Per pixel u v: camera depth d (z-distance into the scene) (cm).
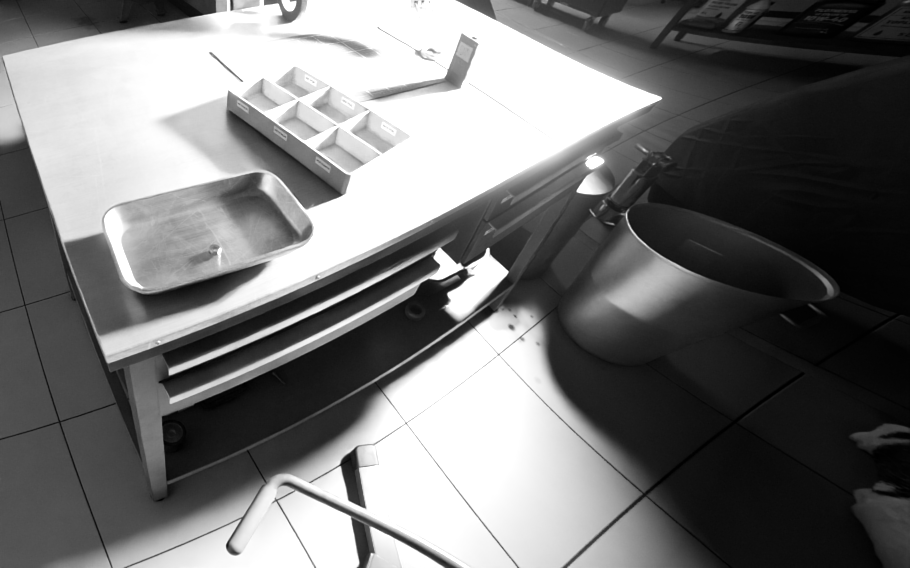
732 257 112.3
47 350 144.4
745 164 136.4
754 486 101.5
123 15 343.2
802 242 126.5
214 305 54.2
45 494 108.1
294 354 77.6
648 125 234.1
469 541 92.5
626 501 97.7
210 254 58.5
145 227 62.4
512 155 73.9
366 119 78.8
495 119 83.0
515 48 110.5
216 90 91.8
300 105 80.9
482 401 120.0
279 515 102.3
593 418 112.1
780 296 103.3
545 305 143.9
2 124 246.2
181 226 62.4
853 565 93.3
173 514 104.2
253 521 75.5
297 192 68.7
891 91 115.0
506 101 87.8
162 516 103.9
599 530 93.5
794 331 132.8
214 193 65.6
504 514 96.1
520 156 73.6
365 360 119.5
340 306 73.1
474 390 123.3
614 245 117.2
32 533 99.5
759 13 286.8
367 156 71.4
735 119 137.9
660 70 294.0
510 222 84.9
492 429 112.8
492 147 75.9
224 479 111.4
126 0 337.3
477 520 95.6
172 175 72.5
